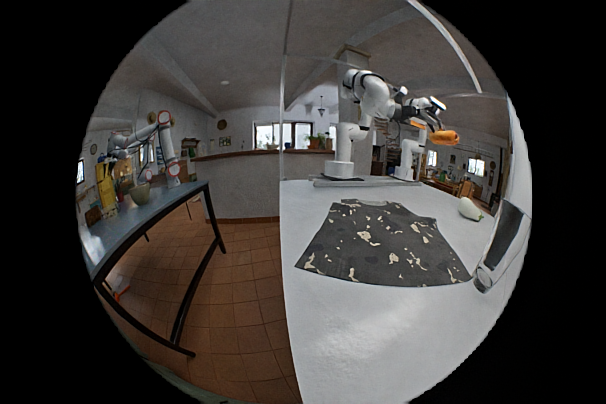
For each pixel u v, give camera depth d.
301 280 0.155
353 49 1.000
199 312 0.493
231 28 0.538
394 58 1.131
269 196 1.688
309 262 0.185
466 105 0.953
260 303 0.710
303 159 1.607
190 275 0.773
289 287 0.144
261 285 0.866
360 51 1.016
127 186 1.881
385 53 1.096
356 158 1.664
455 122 2.217
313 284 0.149
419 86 1.482
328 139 1.696
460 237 0.174
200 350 0.223
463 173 3.961
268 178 1.606
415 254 0.172
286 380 0.197
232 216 1.680
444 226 0.239
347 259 0.185
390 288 0.126
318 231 0.265
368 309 0.105
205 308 0.545
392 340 0.058
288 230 0.271
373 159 4.632
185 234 1.312
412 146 0.643
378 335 0.070
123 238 0.131
